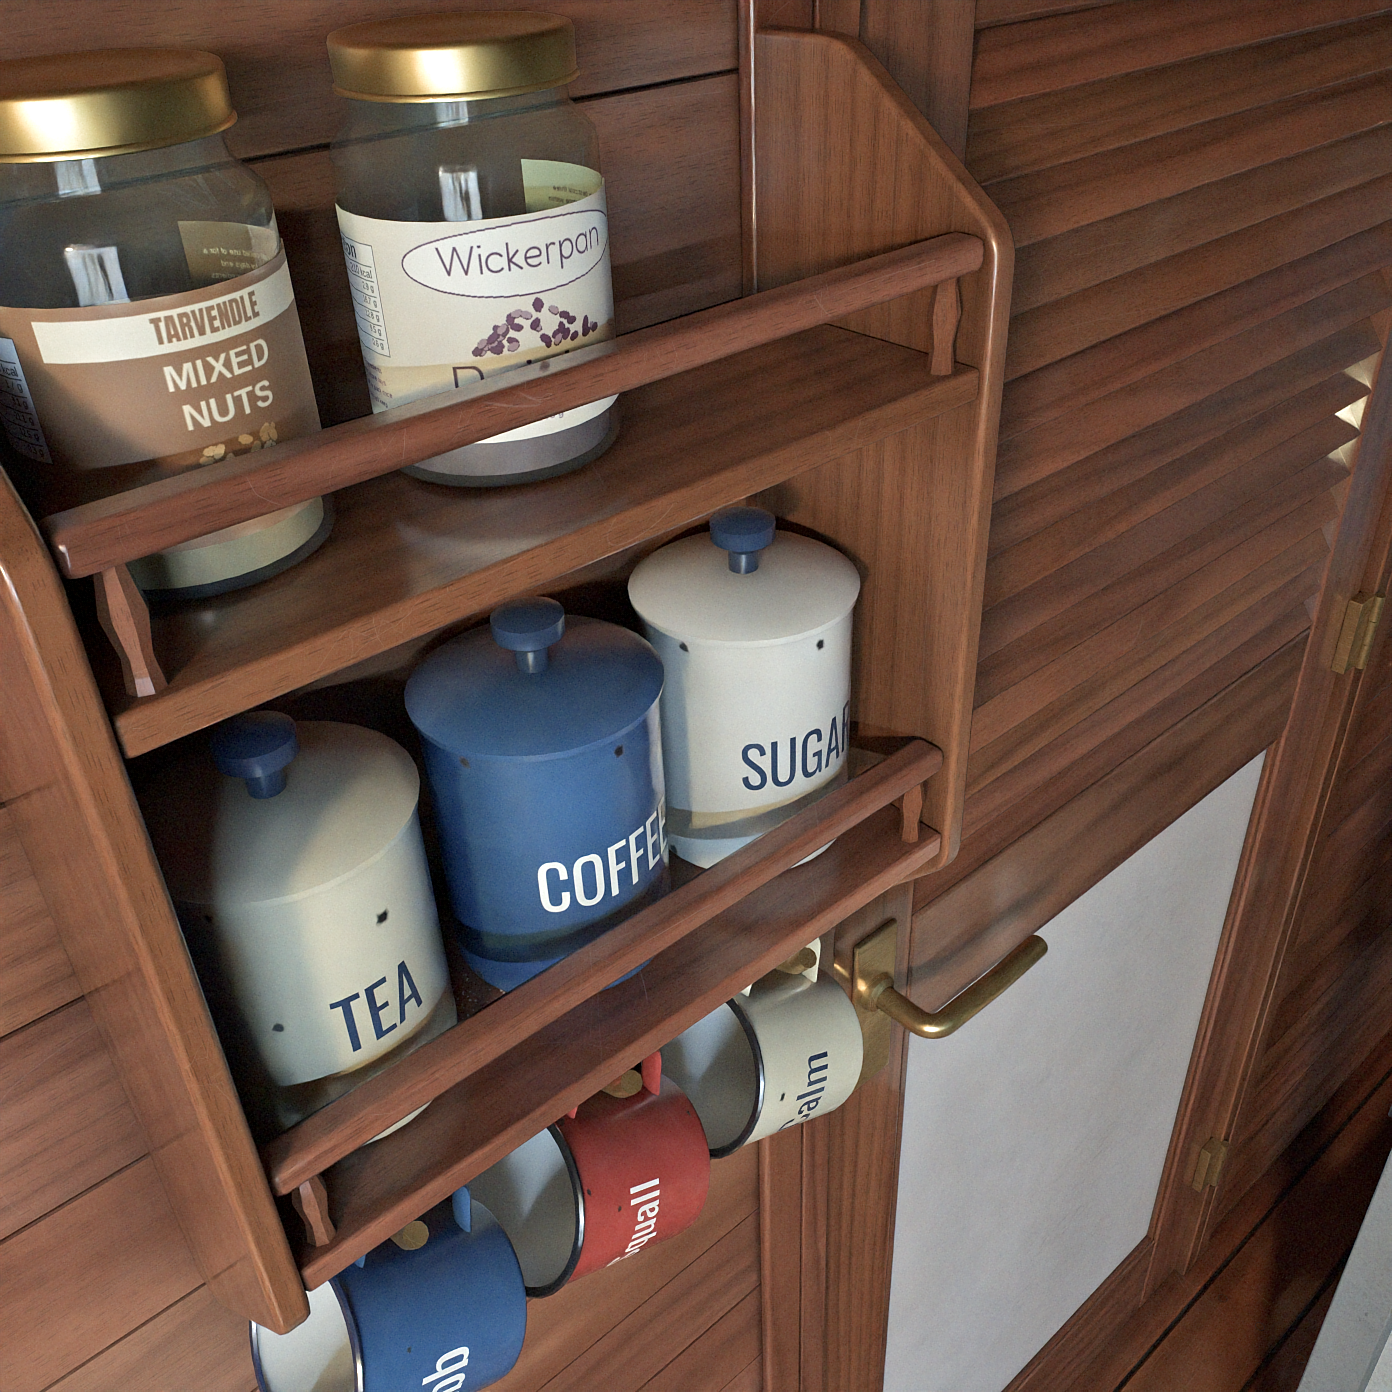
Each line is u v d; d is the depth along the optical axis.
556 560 0.375
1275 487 1.036
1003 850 0.940
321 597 0.349
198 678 0.318
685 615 0.512
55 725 0.294
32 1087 0.476
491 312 0.370
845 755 0.571
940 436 0.502
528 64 0.348
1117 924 1.169
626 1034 0.501
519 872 0.478
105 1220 0.522
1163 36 0.698
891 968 0.882
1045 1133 1.260
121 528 0.289
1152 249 0.765
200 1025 0.352
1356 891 1.639
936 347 0.466
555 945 0.498
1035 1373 1.536
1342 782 1.378
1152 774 1.062
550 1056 0.493
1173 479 0.905
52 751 0.306
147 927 0.329
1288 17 0.766
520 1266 0.613
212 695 0.318
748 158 0.518
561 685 0.471
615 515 0.385
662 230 0.513
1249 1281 1.790
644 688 0.472
